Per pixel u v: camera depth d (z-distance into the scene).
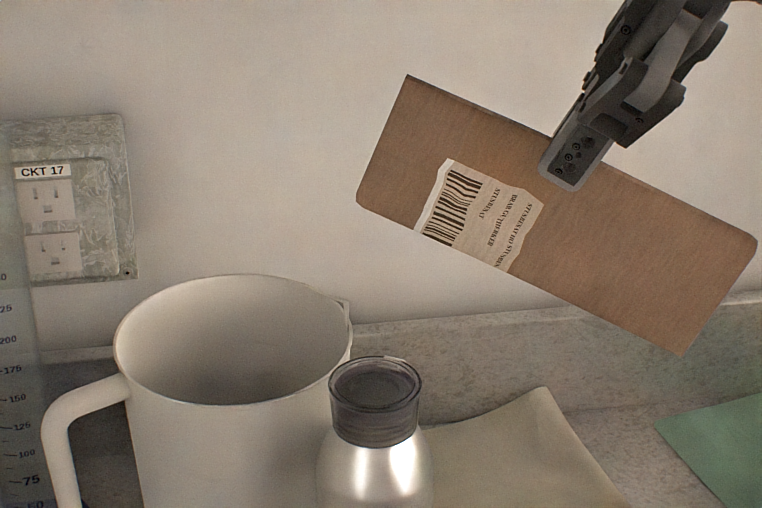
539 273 0.663
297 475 0.813
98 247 0.907
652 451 1.039
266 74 0.930
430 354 1.033
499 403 1.066
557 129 0.624
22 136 0.893
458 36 0.937
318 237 1.000
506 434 1.049
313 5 0.910
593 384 1.071
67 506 0.817
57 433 0.788
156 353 0.880
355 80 0.942
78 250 0.903
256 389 0.926
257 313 0.899
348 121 0.957
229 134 0.948
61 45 0.898
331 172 0.975
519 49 0.949
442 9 0.926
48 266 0.905
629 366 1.068
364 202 0.666
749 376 1.091
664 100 0.529
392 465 0.730
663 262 0.641
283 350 0.907
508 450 1.034
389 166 0.651
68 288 0.989
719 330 1.063
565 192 0.634
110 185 0.896
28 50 0.896
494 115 0.622
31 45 0.894
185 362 0.901
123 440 1.029
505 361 1.047
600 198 0.631
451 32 0.935
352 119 0.956
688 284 0.645
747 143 1.015
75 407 0.787
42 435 0.791
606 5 0.943
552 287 0.665
